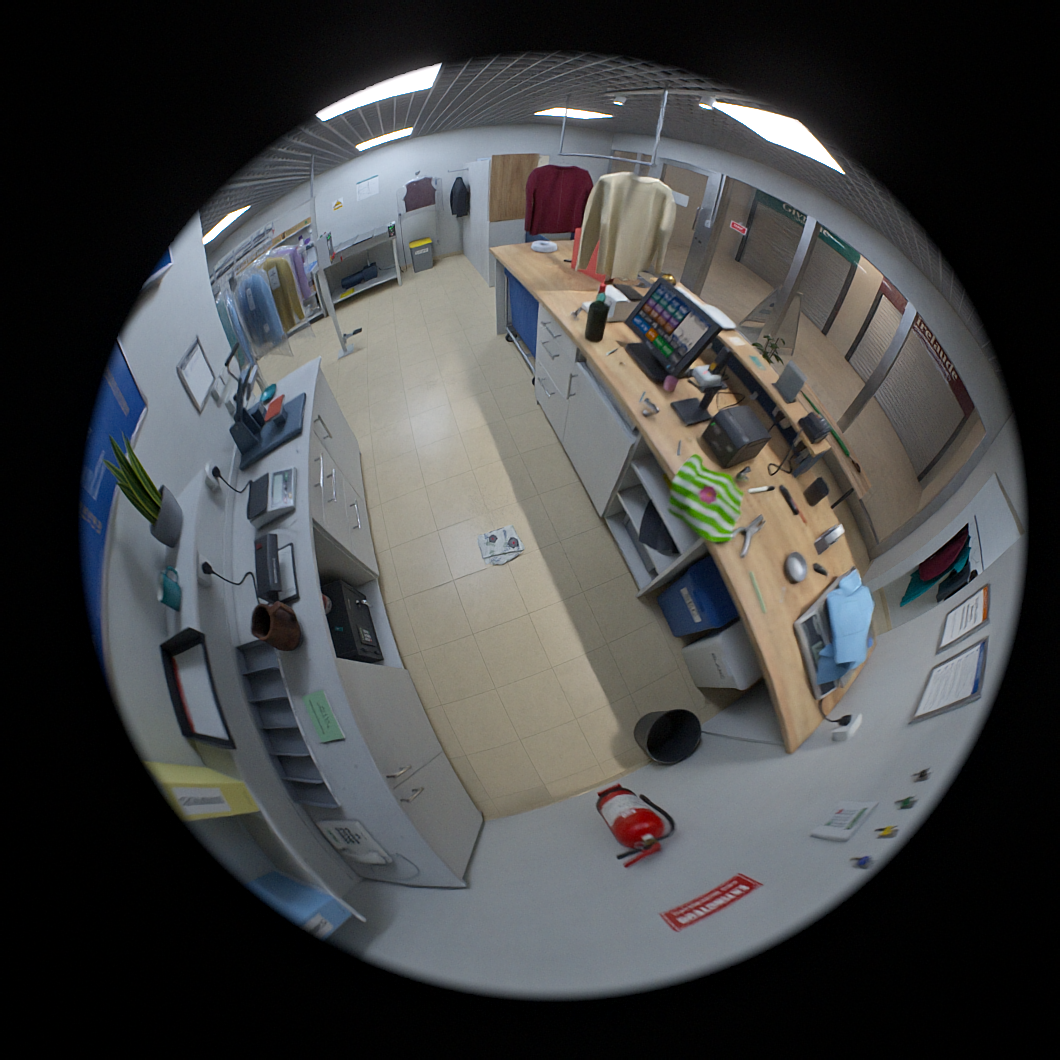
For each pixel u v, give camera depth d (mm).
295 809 442
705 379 972
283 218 1057
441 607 1751
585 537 1963
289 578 840
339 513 1340
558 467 2131
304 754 602
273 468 1010
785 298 1940
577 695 1619
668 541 1499
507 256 1713
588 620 1781
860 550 2082
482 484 2052
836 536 923
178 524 389
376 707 950
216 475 753
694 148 1053
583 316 1396
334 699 731
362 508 1748
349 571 1466
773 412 1164
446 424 2218
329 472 1322
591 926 216
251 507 853
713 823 583
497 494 2032
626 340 1338
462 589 1799
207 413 685
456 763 1411
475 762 1425
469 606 1767
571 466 2140
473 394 2338
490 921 261
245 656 707
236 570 829
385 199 2004
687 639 1761
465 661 1650
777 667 829
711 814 646
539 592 1824
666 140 1177
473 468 2092
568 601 1815
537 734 1521
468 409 2278
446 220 2888
